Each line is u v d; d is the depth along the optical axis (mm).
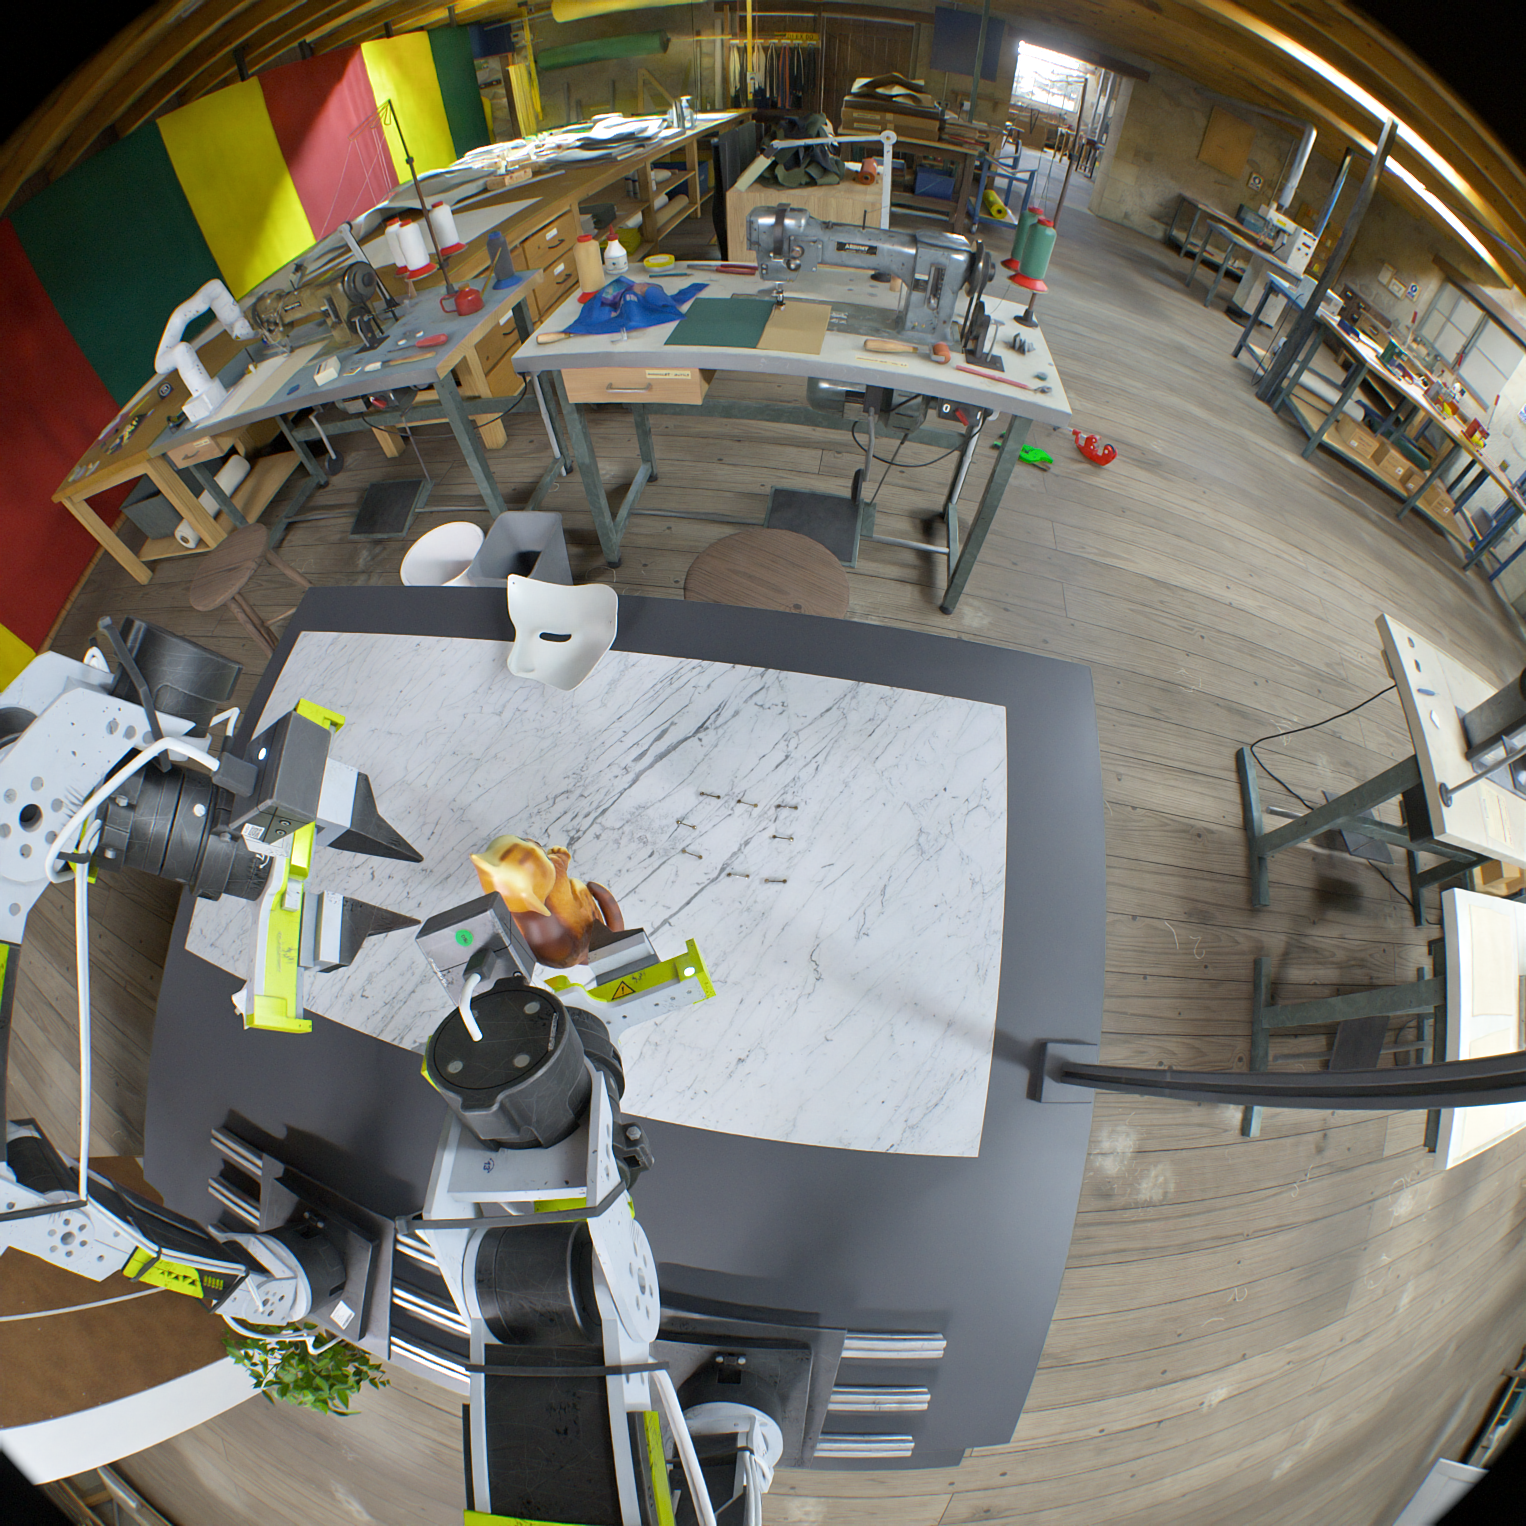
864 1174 471
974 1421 357
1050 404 954
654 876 572
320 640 689
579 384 1102
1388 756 1581
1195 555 1896
